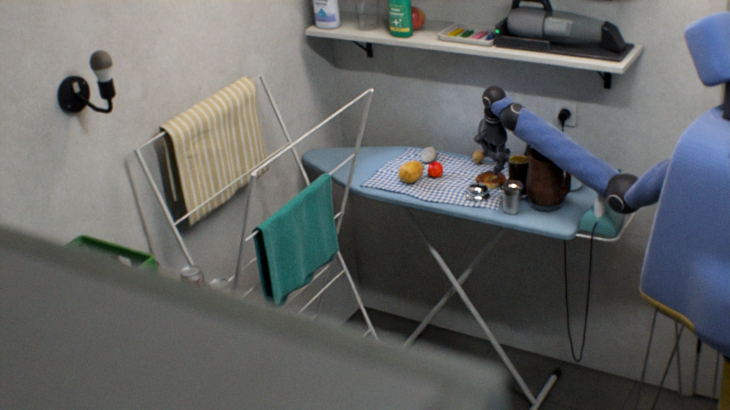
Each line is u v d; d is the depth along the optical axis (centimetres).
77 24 251.4
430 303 395.7
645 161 313.2
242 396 34.8
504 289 371.2
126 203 280.9
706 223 199.2
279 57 332.7
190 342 38.0
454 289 350.2
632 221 326.5
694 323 210.6
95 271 43.9
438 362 35.9
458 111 343.6
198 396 35.0
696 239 203.2
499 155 304.6
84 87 255.2
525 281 363.8
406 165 320.7
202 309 40.4
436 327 399.0
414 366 35.8
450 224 370.3
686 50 287.7
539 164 292.0
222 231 323.4
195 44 293.8
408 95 352.0
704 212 198.6
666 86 296.9
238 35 311.0
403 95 353.2
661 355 346.0
